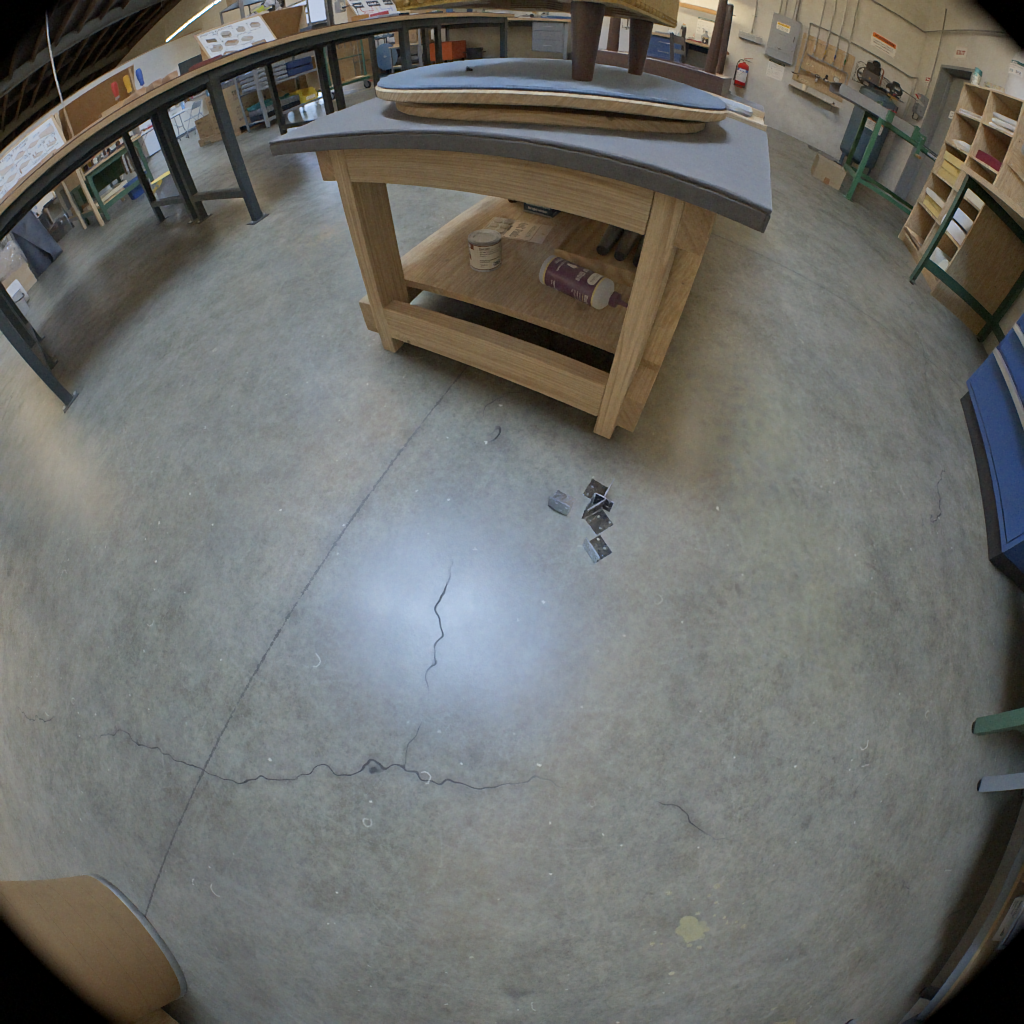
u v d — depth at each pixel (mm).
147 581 660
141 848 370
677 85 459
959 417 942
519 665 631
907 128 1160
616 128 379
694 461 811
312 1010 243
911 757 480
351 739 563
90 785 406
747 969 304
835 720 554
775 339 1013
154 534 712
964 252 1048
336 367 923
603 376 725
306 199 1465
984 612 609
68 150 388
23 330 800
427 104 402
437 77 383
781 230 1413
